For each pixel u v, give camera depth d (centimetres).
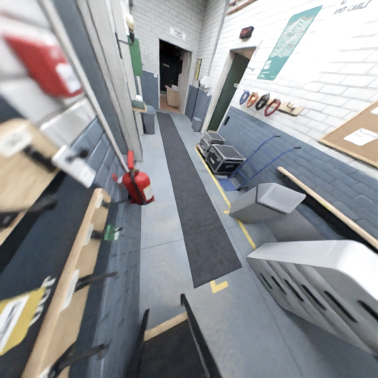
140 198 71.8
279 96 137.8
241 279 106.2
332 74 97.1
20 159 14.9
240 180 215.6
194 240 120.8
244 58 222.6
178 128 354.4
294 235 130.5
